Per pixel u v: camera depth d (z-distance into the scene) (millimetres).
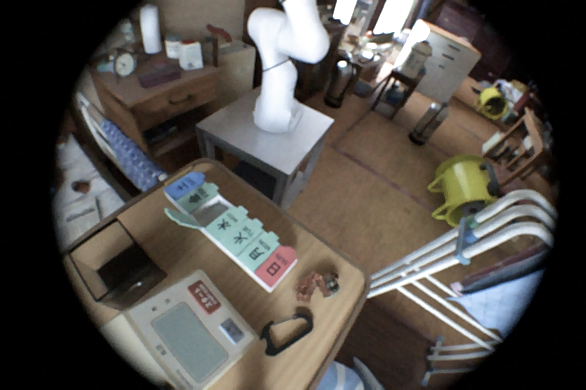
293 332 291
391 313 1060
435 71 2636
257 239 331
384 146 1911
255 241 328
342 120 2003
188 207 335
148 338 197
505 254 1487
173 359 194
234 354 226
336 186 1496
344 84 1885
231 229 331
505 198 386
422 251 595
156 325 211
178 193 345
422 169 1845
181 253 319
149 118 790
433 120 1821
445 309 1131
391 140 1996
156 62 841
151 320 212
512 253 1511
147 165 519
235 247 316
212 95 987
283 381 251
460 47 2337
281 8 1164
